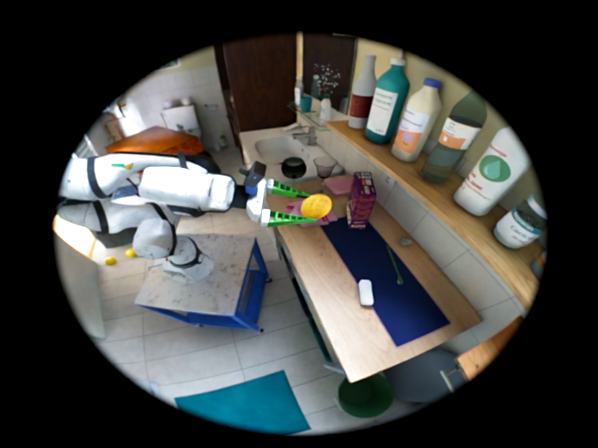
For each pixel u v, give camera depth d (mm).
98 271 1587
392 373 1055
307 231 838
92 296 1343
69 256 1287
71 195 371
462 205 444
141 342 1232
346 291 666
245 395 1052
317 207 445
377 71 663
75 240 1813
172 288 835
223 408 990
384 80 504
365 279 692
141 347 1209
